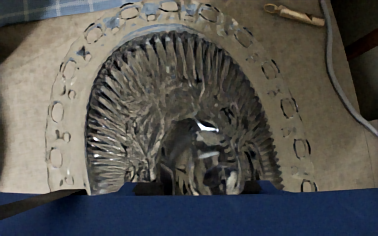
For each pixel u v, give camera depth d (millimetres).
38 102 265
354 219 57
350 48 345
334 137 296
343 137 297
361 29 380
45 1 275
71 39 275
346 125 299
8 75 264
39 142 261
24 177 256
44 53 271
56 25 275
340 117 299
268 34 300
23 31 271
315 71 302
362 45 325
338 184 291
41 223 59
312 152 291
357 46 333
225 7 298
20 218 61
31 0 274
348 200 68
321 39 307
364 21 371
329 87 302
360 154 298
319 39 307
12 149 257
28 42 270
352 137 299
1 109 260
